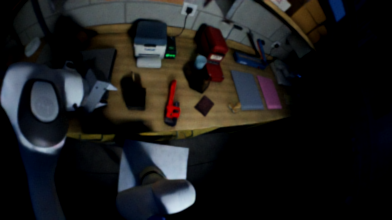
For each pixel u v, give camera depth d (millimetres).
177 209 278
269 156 1840
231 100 718
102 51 488
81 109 217
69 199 699
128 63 571
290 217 1578
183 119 577
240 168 1578
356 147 885
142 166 606
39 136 64
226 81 757
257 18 636
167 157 670
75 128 385
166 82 610
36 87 70
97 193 897
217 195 1344
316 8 254
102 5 397
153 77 594
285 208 1611
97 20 475
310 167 1688
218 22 690
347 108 1215
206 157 1473
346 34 427
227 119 663
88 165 969
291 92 1104
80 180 865
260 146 1831
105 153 1093
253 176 1606
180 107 592
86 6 350
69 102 159
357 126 930
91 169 969
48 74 104
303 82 1781
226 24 708
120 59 562
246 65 907
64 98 144
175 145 1398
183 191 303
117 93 506
